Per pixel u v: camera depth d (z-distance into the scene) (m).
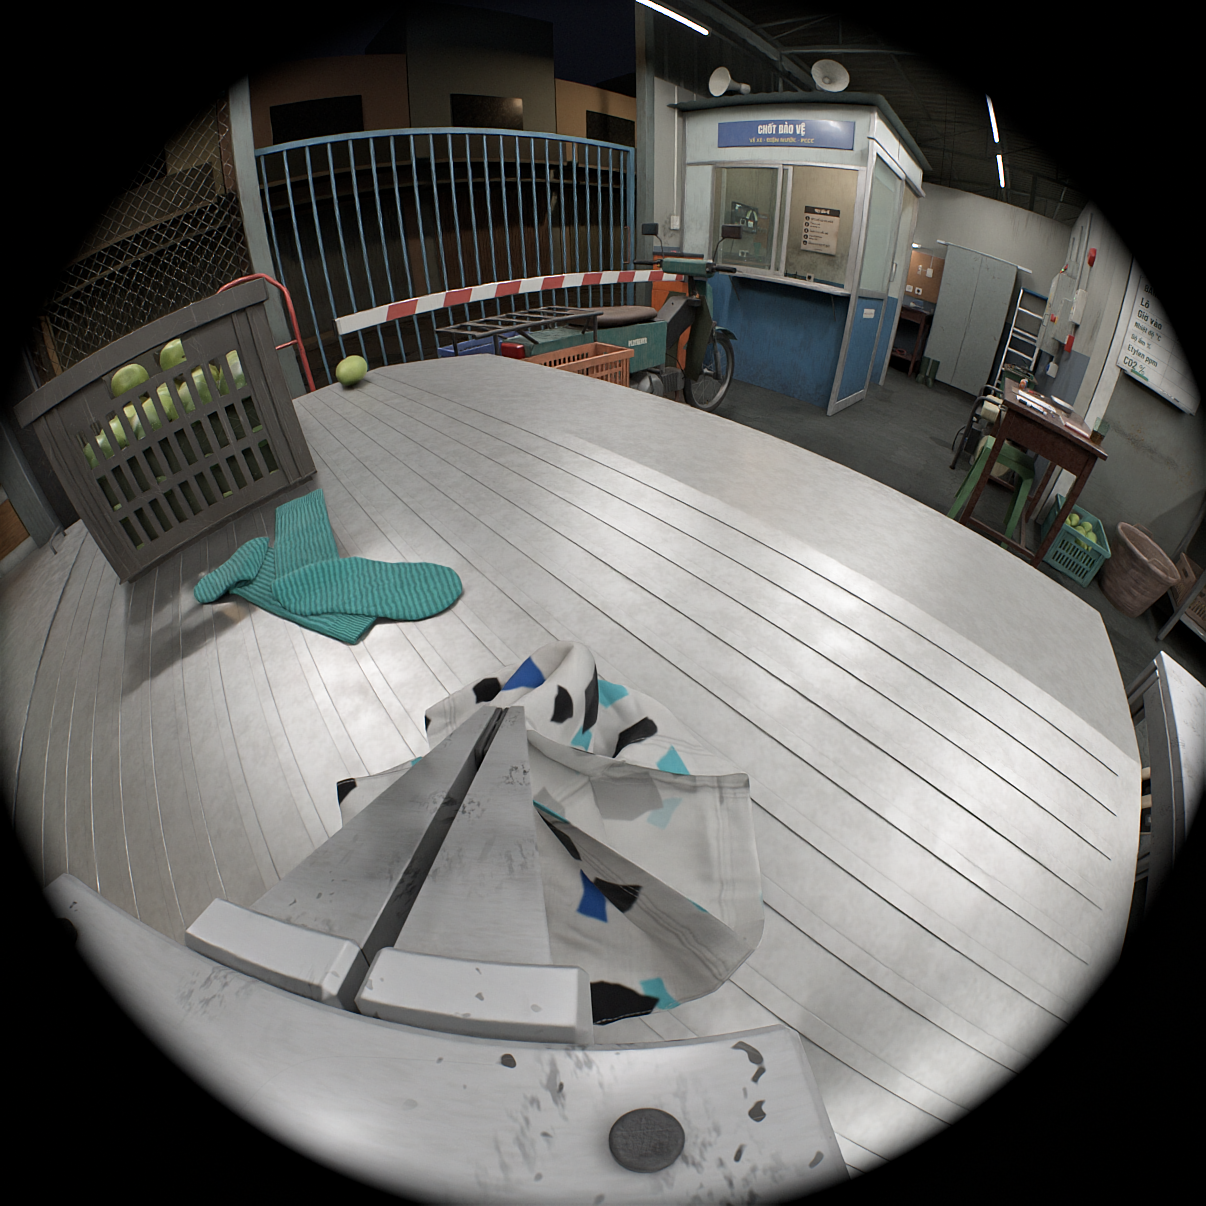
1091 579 1.458
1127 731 0.229
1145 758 0.812
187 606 0.369
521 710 0.147
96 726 0.247
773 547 0.416
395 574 0.386
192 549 0.451
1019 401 1.246
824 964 0.166
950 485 2.199
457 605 0.364
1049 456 1.204
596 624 0.348
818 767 0.252
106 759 0.226
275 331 1.606
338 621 0.345
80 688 0.274
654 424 0.706
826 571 0.389
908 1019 0.132
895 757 0.250
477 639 0.338
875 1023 0.135
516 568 0.399
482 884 0.066
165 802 0.213
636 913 0.161
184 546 0.450
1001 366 3.475
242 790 0.231
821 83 1.386
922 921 0.170
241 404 0.425
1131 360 1.037
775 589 0.374
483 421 0.672
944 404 3.568
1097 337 1.154
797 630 0.337
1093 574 1.440
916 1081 0.103
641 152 2.306
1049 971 0.120
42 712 0.242
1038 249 2.457
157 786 0.221
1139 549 1.358
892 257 2.382
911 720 0.271
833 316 2.551
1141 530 1.360
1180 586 1.072
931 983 0.143
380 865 0.067
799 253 3.562
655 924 0.158
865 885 0.194
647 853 0.217
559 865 0.204
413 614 0.352
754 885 0.199
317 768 0.252
